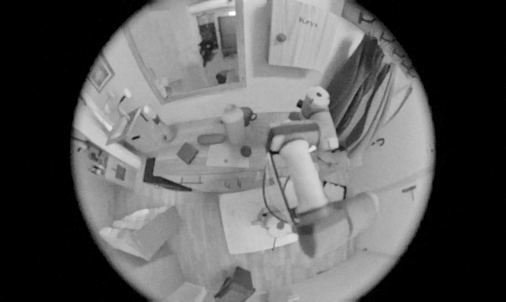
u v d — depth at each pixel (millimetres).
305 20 163
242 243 428
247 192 542
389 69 185
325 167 1004
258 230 459
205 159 551
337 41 243
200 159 551
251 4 153
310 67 343
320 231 110
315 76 458
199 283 700
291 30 210
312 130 220
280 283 753
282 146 222
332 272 666
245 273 790
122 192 1198
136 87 330
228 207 509
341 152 1073
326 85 502
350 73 284
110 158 794
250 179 761
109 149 743
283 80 496
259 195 535
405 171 377
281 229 293
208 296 573
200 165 537
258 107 664
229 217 487
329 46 235
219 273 841
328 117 234
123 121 356
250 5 157
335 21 126
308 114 270
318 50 265
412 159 290
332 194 1261
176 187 963
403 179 390
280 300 447
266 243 427
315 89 232
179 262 843
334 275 581
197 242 1043
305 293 465
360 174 1137
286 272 845
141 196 1238
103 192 794
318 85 510
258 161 545
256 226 468
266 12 184
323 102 225
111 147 788
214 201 1303
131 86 305
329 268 760
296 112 408
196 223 1163
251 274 854
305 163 185
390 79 215
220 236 1106
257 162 543
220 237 1100
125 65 183
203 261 914
